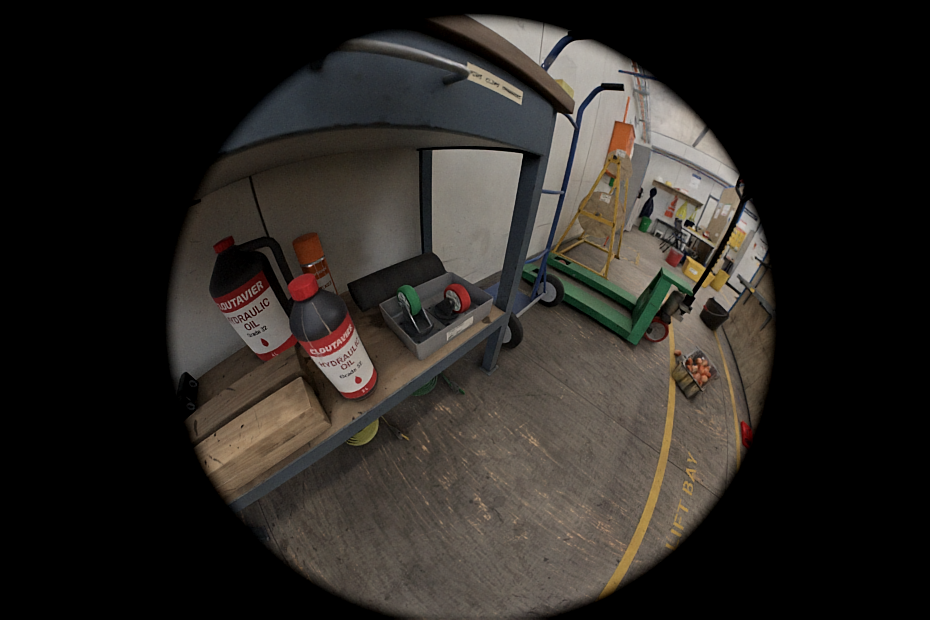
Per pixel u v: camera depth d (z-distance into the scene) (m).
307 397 0.239
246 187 0.228
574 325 1.046
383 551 0.309
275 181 0.276
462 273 1.032
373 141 0.231
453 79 0.104
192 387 0.210
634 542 0.295
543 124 0.228
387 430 0.583
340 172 0.385
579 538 0.350
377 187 0.487
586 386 0.765
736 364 0.878
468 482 0.492
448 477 0.499
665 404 0.683
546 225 1.462
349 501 0.395
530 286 1.291
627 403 0.700
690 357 0.773
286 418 0.207
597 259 1.866
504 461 0.546
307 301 0.199
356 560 0.269
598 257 1.919
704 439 0.512
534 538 0.367
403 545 0.333
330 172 0.366
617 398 0.720
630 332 0.920
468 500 0.452
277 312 0.317
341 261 0.536
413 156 0.499
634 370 0.835
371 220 0.537
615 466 0.512
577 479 0.494
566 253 1.838
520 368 0.817
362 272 0.615
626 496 0.425
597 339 0.980
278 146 0.101
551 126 0.256
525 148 0.240
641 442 0.566
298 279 0.195
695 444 0.507
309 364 0.373
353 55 0.054
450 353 0.441
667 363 0.876
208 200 0.165
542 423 0.645
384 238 0.608
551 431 0.623
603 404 0.701
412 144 0.332
